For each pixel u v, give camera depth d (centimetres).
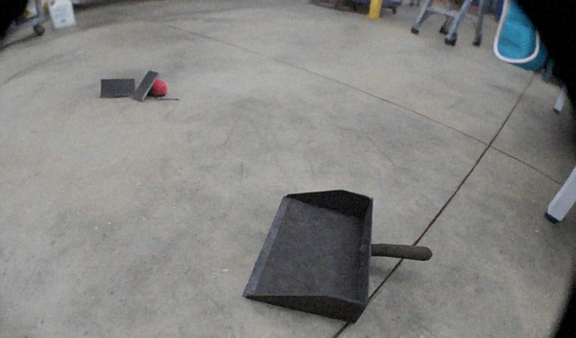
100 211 65.2
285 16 294.1
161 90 113.0
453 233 65.1
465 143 99.4
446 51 223.0
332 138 95.8
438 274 56.2
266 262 56.5
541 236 65.2
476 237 64.3
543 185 82.7
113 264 54.6
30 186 70.7
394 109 117.5
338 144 93.0
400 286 54.0
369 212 60.9
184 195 70.9
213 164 81.4
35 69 149.5
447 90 143.2
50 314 45.5
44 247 56.2
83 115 102.4
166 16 279.1
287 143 92.0
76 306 47.3
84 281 51.2
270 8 341.7
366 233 58.3
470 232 65.5
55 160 80.0
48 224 61.1
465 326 47.6
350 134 98.5
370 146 93.1
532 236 65.1
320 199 68.1
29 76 140.2
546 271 56.7
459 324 48.0
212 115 104.6
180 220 64.4
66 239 58.3
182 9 320.3
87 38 206.2
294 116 107.0
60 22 250.5
